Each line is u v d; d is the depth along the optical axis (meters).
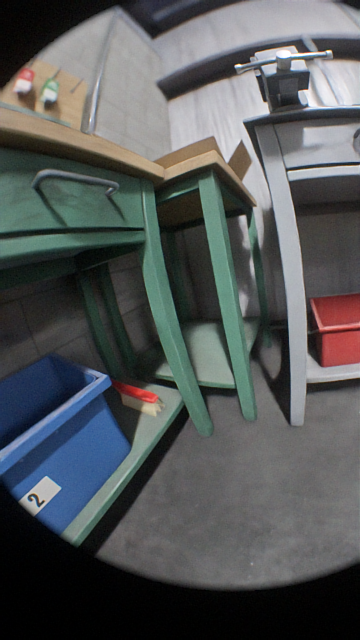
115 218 0.289
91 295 0.539
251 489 0.302
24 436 0.098
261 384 0.758
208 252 1.357
